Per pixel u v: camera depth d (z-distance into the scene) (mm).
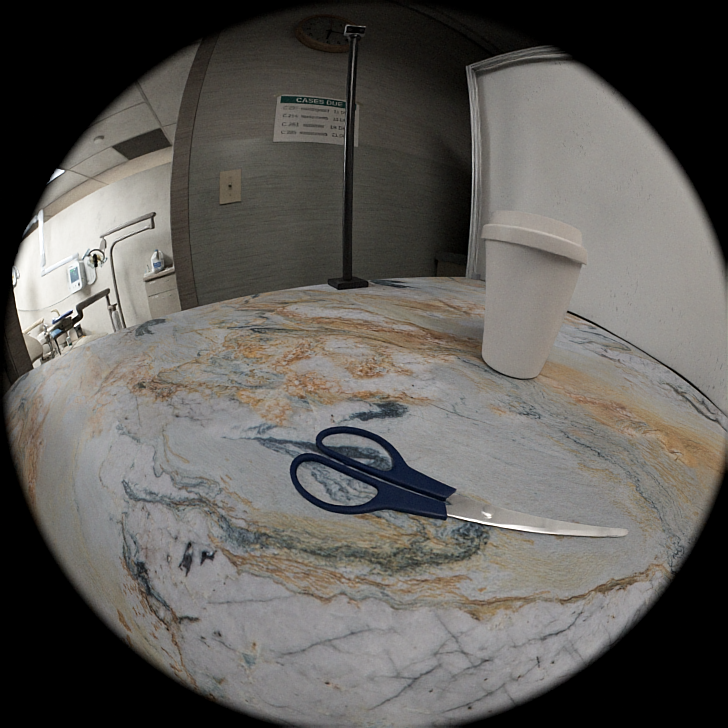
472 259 597
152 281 1709
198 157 423
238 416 140
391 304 350
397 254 927
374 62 424
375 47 367
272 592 57
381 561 72
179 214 482
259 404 151
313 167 620
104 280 1568
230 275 671
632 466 88
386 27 284
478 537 78
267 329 264
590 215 302
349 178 349
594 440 115
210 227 566
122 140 655
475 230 556
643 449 96
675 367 202
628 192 190
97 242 1300
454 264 922
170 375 176
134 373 175
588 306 382
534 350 163
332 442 127
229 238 615
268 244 687
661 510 51
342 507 89
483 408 151
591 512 73
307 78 402
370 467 108
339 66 402
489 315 182
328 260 812
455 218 968
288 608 53
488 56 458
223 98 332
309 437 129
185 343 235
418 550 76
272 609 51
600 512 71
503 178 447
